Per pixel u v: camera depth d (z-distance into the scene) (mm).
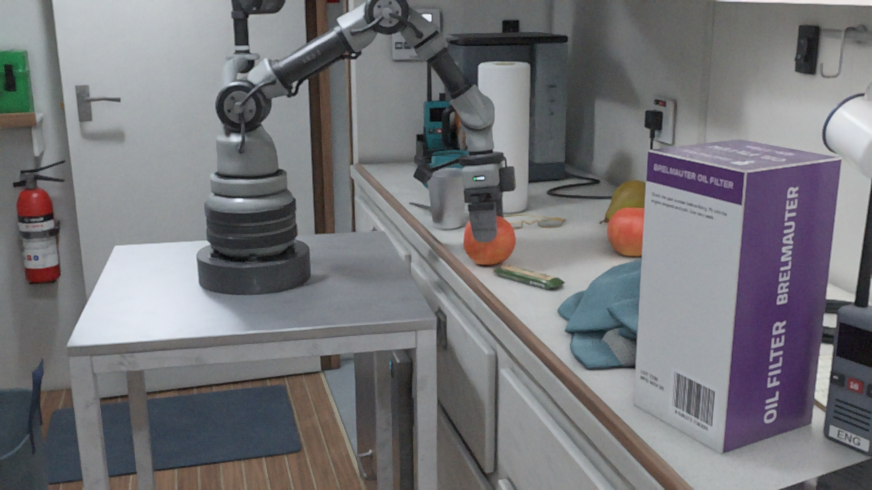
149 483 1779
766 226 824
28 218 2895
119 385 3098
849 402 867
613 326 1112
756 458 862
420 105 2291
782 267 848
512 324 1173
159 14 2835
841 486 797
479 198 1404
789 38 1414
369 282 1458
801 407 911
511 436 1218
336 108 3173
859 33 1207
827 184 852
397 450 1907
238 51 1743
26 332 3102
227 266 1394
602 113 2075
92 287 2989
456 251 1538
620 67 1972
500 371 1243
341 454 2726
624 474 885
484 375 1316
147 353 1235
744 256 820
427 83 2206
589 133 2151
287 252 1445
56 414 2982
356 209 2253
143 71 2865
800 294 870
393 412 1916
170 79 2894
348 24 1358
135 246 1671
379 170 2212
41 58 2894
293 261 1425
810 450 876
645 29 1852
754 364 861
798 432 911
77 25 2776
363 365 2240
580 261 1477
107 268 1541
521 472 1189
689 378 893
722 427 863
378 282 1458
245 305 1358
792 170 824
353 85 2264
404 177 2129
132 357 1232
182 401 3067
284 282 1419
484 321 1289
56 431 2865
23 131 2936
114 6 2793
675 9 1734
